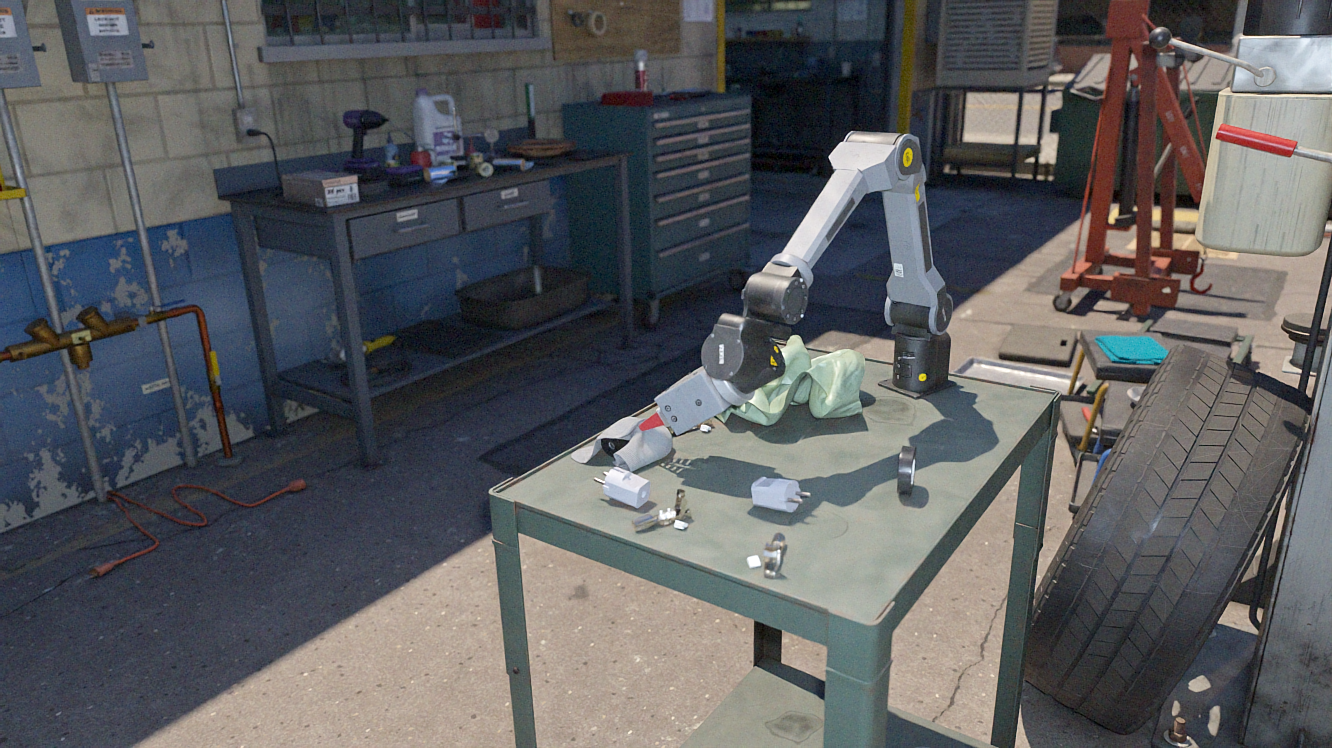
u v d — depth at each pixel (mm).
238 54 3152
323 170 3238
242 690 2103
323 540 2723
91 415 2963
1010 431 1286
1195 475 1556
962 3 7756
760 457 1229
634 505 1099
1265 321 4431
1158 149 7093
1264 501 1518
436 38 3865
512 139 4240
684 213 4544
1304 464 1638
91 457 2932
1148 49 4121
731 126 4757
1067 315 4602
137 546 2719
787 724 1713
